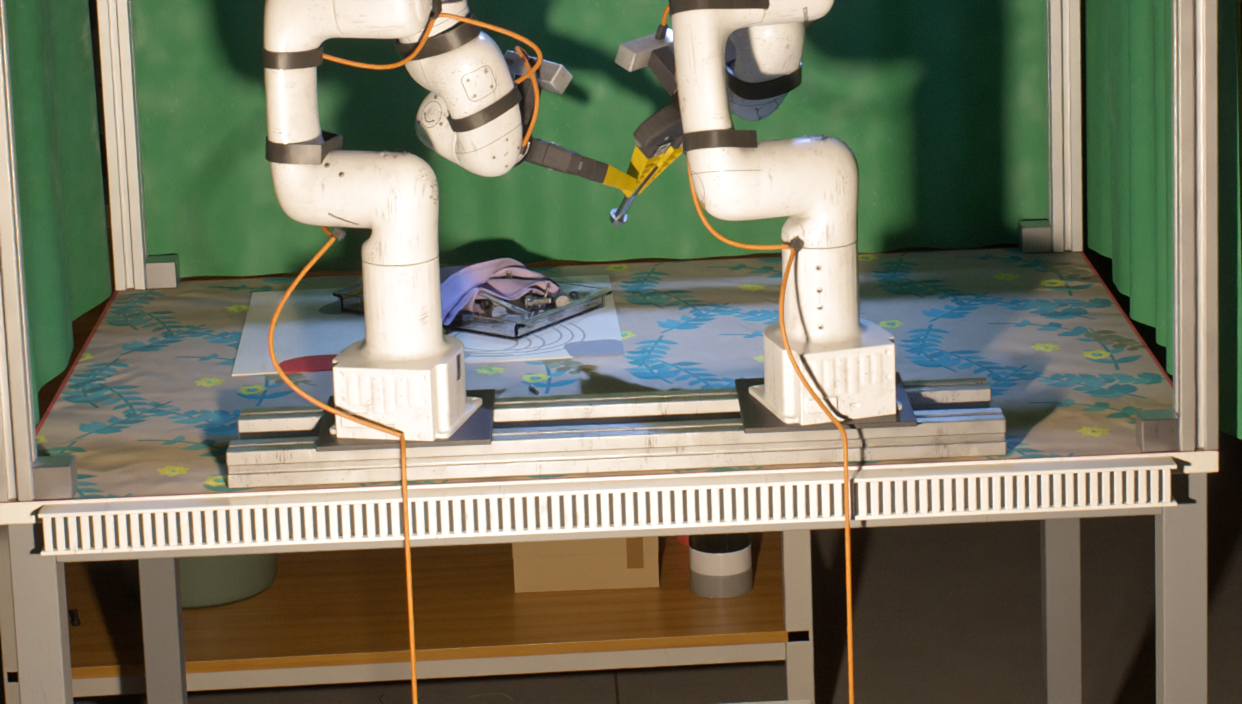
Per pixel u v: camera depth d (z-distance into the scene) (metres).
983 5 3.946
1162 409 3.150
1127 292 3.729
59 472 3.077
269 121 3.120
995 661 4.806
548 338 3.613
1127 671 4.749
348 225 3.130
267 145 3.126
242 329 3.701
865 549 5.333
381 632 4.419
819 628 4.969
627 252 3.982
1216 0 3.046
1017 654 4.832
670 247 3.980
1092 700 4.640
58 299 3.533
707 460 3.115
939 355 3.498
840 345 3.117
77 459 3.212
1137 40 3.566
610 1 3.923
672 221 3.973
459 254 3.984
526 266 4.252
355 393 3.094
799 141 3.125
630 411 3.216
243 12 3.903
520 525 3.073
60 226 3.582
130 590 4.579
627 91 3.947
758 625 4.400
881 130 3.956
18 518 3.080
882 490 3.087
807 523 3.128
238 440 3.127
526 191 3.963
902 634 4.932
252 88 3.921
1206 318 3.100
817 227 3.118
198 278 4.226
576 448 3.106
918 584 5.154
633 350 3.558
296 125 3.121
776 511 3.083
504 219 3.962
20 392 3.059
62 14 3.719
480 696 4.729
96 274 3.832
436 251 3.131
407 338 3.116
